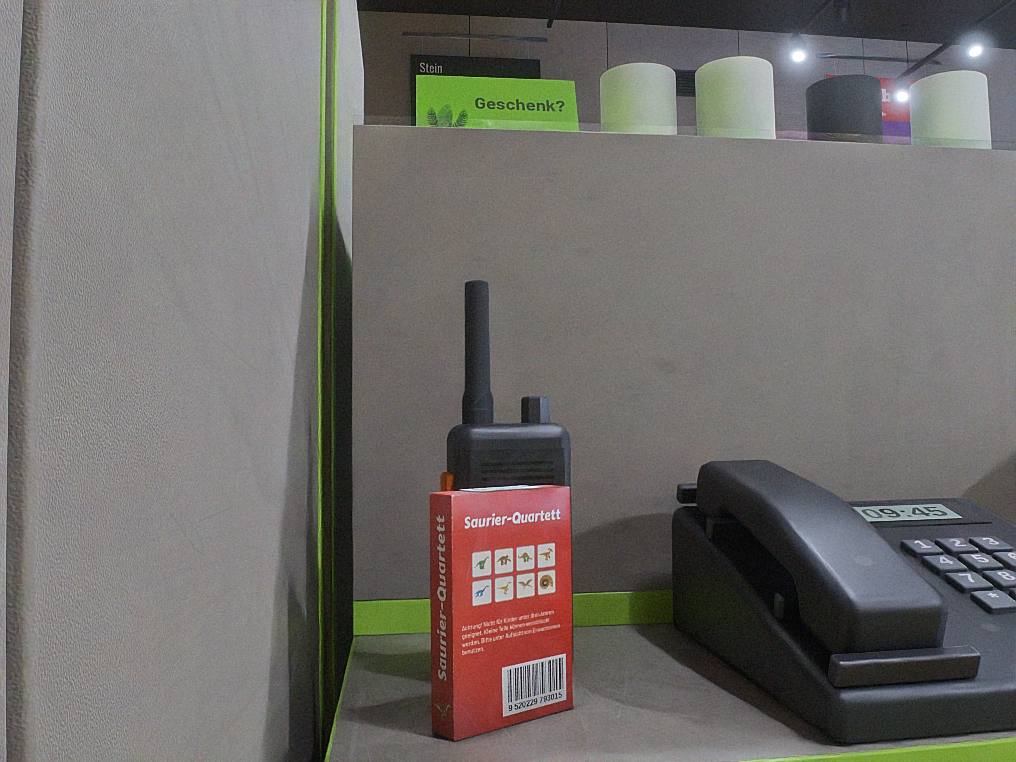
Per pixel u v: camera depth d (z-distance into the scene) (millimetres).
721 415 542
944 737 324
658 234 544
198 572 211
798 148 559
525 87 660
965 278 569
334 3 568
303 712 426
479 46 7429
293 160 400
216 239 233
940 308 566
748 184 553
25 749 113
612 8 7333
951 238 570
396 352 518
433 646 343
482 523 344
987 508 561
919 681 327
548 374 529
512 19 7481
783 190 556
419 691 397
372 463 513
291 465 391
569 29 7542
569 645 369
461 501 338
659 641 484
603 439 531
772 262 552
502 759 313
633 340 537
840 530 380
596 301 536
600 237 539
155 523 174
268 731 315
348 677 420
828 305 555
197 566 210
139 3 162
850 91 667
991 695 326
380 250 521
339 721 356
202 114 216
